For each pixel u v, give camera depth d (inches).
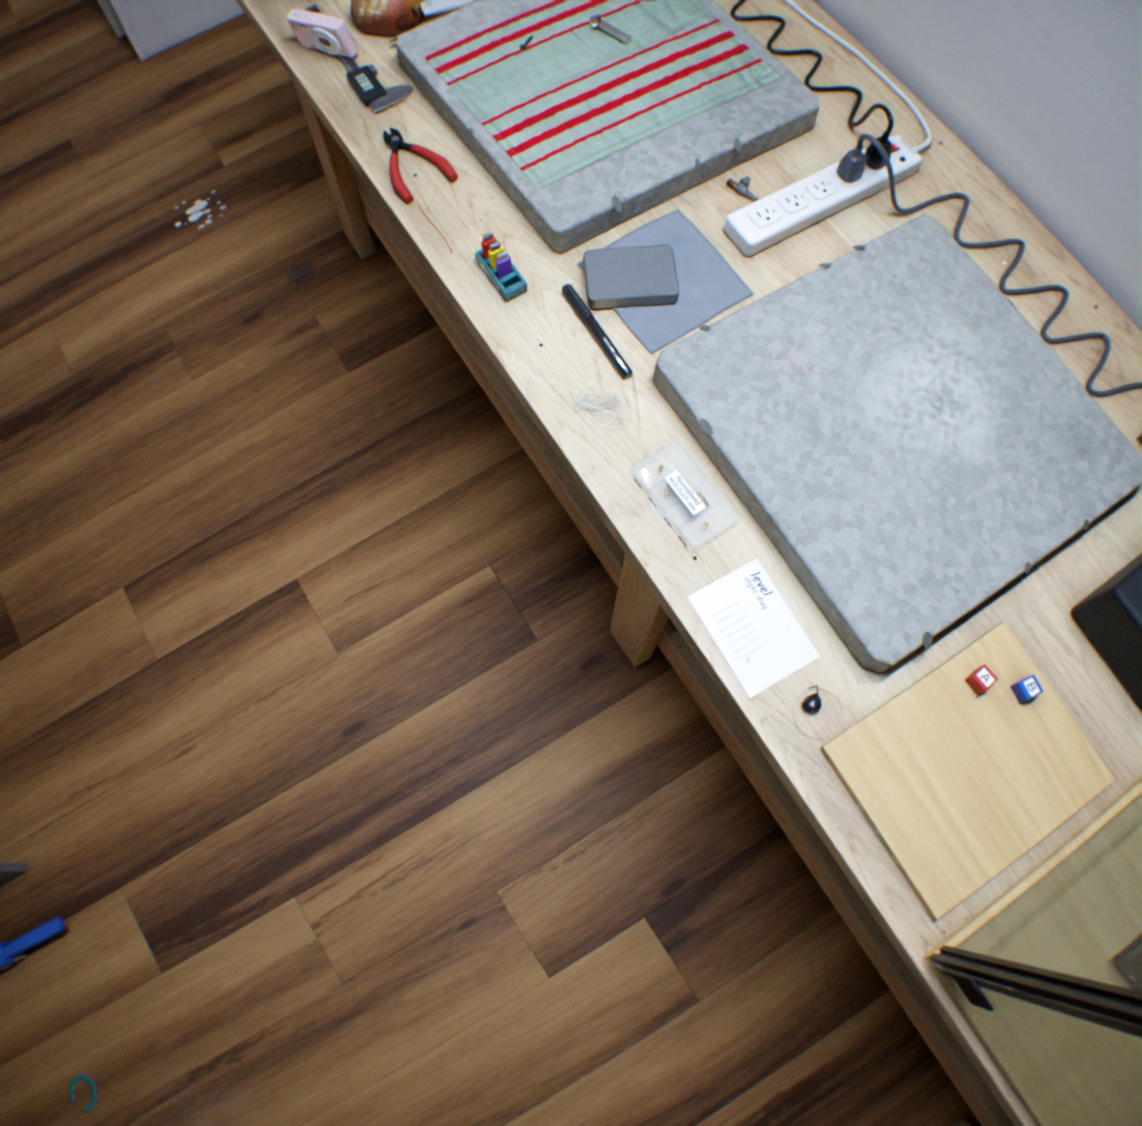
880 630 33.20
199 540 69.55
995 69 39.40
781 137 42.18
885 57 45.21
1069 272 40.61
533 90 41.68
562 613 67.70
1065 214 40.65
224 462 71.70
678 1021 58.40
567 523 69.98
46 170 82.20
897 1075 56.97
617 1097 56.77
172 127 83.63
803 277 38.25
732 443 35.64
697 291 39.88
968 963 27.56
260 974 59.25
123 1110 55.98
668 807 63.13
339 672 66.23
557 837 62.47
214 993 58.75
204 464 71.65
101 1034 57.62
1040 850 32.15
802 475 35.21
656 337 39.04
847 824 32.58
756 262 40.51
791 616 35.14
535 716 65.23
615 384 38.43
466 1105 56.58
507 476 71.25
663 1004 58.78
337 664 66.42
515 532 69.76
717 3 46.28
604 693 65.77
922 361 36.92
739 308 39.69
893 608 33.47
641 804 63.21
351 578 68.56
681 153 40.46
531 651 66.77
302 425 72.73
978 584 33.77
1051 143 39.02
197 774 63.72
